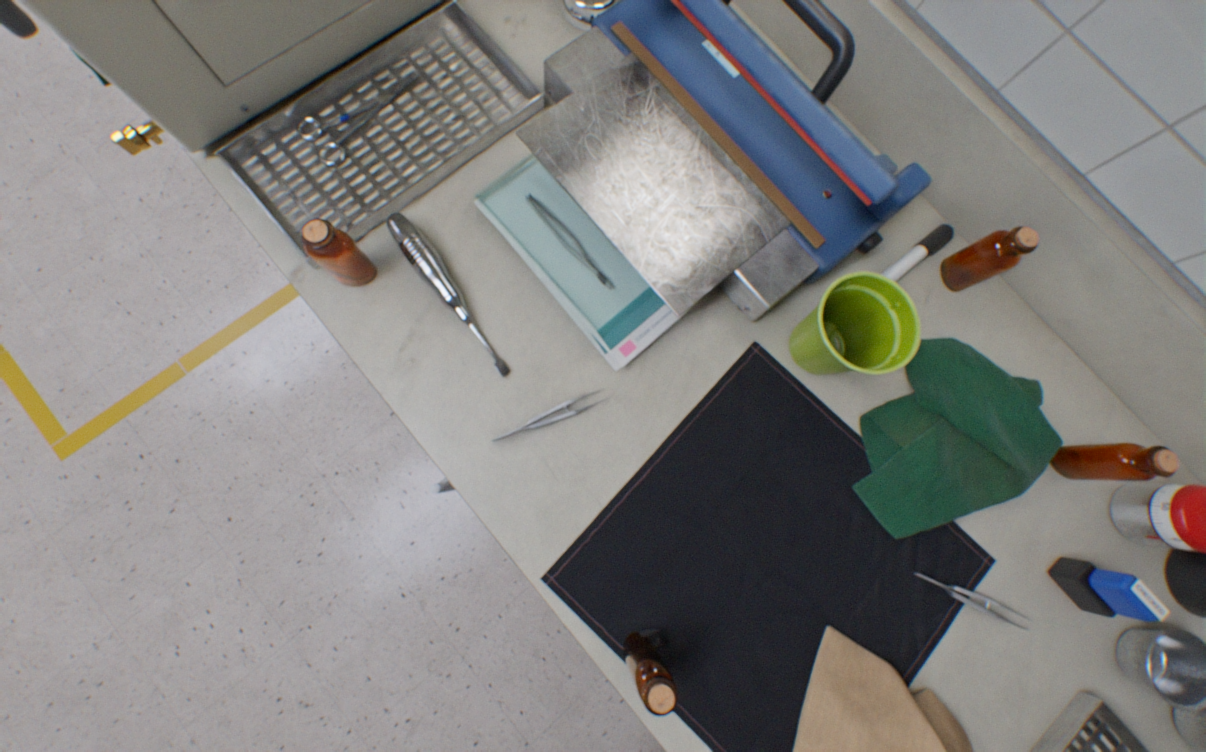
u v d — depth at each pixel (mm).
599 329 465
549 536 450
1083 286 473
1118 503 486
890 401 488
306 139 495
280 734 1198
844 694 420
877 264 523
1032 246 442
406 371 466
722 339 495
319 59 480
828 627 446
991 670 457
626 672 434
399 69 521
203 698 1199
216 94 442
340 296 475
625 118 472
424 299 480
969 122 458
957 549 474
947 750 404
